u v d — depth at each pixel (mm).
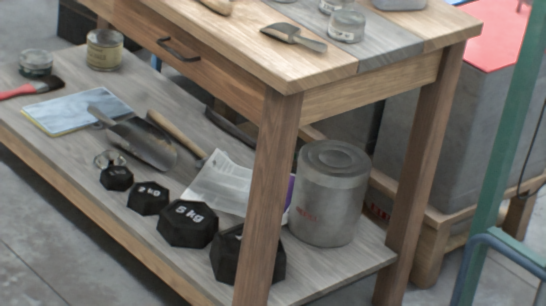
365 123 3199
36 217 3217
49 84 3418
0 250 3077
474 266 3004
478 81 2889
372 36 2544
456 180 3028
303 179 2910
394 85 2643
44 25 4149
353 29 2482
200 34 2486
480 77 2882
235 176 3178
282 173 2493
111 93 3431
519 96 2763
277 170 2477
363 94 2582
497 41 3016
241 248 2611
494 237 2936
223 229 2972
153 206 2966
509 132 2812
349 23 2475
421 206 2931
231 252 2782
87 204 3050
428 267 3145
